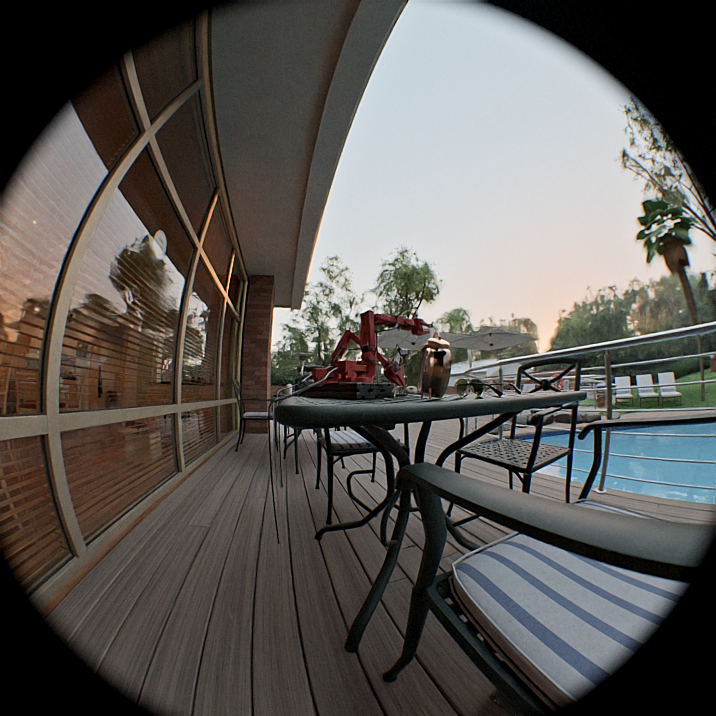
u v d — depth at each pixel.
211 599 0.473
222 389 3.969
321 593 0.606
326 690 0.215
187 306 1.680
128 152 0.441
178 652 0.213
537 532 0.088
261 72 0.672
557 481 1.262
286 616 0.476
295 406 0.292
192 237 1.511
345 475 1.965
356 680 0.251
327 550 0.887
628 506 0.605
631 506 0.589
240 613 0.448
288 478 1.843
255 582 0.631
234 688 0.167
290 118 1.186
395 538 0.646
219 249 2.658
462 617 0.433
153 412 1.187
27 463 0.618
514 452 0.962
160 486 1.179
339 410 0.293
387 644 0.374
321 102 1.055
